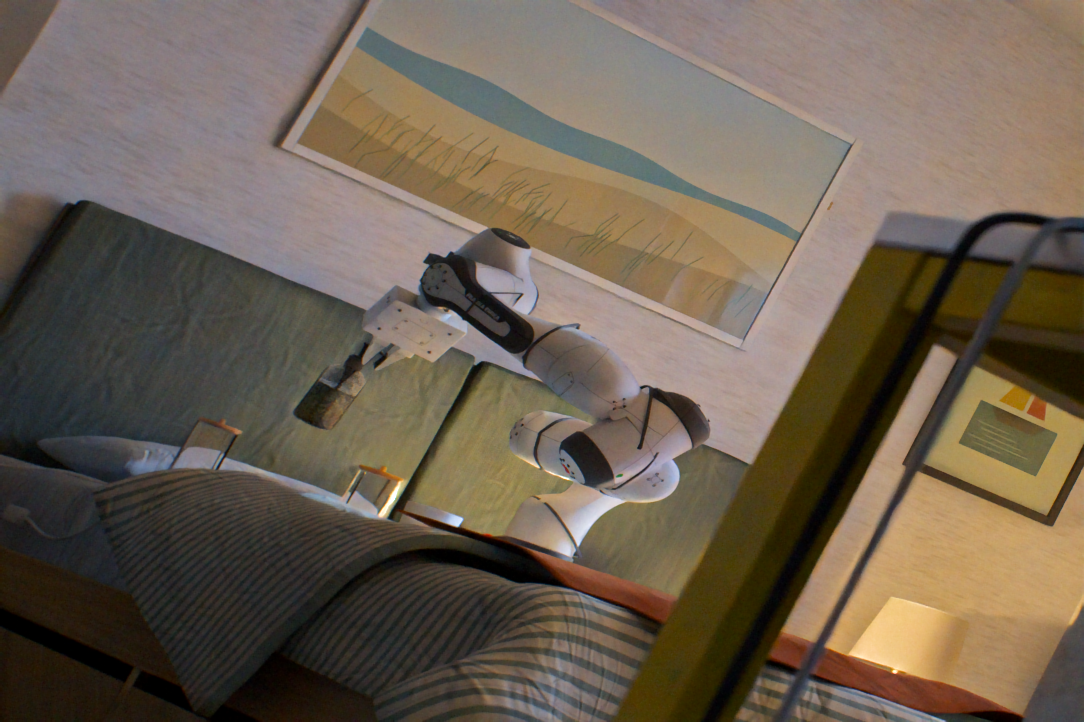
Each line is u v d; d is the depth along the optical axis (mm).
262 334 4789
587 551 5207
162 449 4314
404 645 2946
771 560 901
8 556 3964
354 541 3130
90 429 4631
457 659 2865
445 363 5006
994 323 840
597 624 2863
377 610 3030
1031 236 895
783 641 3190
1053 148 5858
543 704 2757
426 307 4112
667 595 3166
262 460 4815
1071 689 1274
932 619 5527
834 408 911
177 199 4759
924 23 5631
